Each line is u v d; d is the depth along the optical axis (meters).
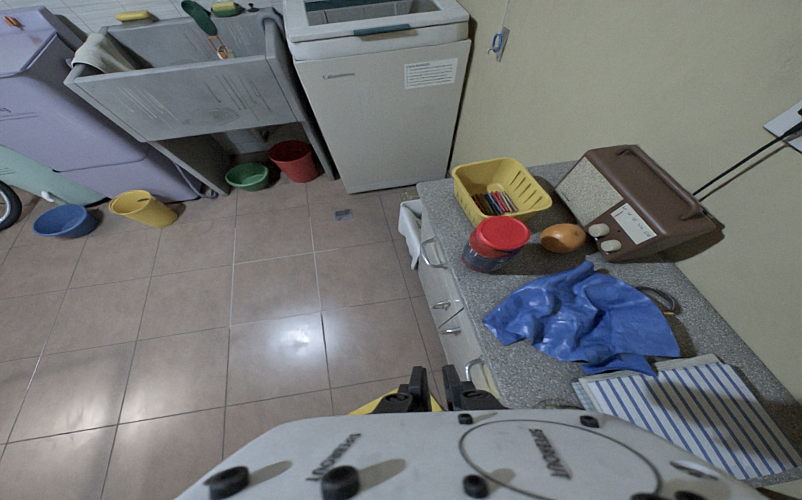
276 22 1.119
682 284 0.466
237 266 1.482
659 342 0.366
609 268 0.487
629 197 0.409
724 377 0.361
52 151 1.232
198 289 1.423
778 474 0.338
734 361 0.403
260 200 1.718
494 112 0.949
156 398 1.170
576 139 0.631
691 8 0.376
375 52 0.915
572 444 0.052
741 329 0.420
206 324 1.326
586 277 0.460
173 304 1.387
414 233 1.220
